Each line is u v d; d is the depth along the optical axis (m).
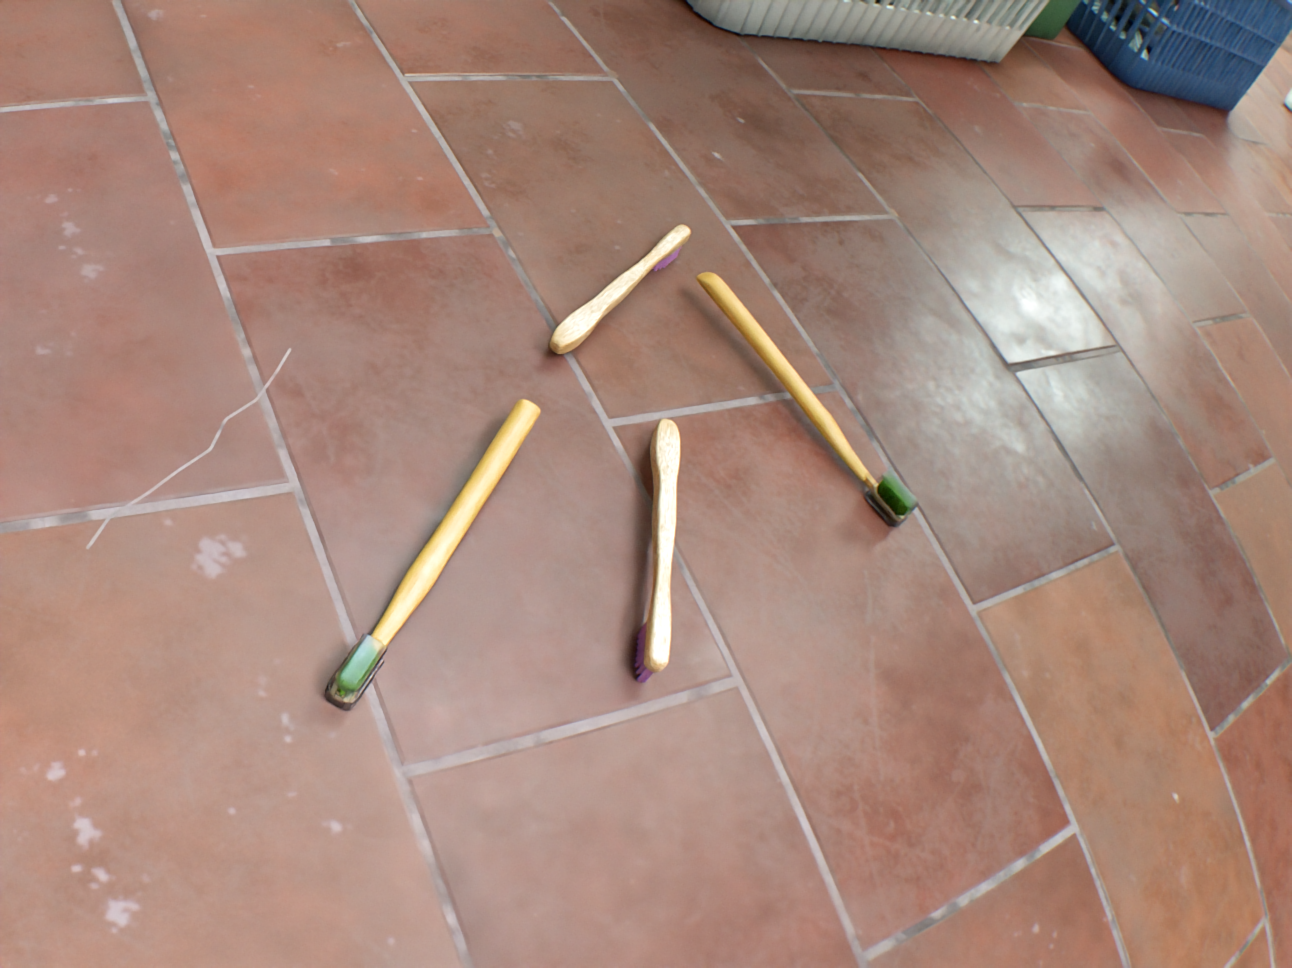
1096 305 0.764
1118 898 0.436
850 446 0.618
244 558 0.523
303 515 0.543
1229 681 0.534
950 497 0.603
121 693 0.473
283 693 0.482
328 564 0.528
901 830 0.463
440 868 0.440
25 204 0.655
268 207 0.678
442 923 0.424
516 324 0.642
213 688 0.480
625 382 0.624
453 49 0.821
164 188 0.677
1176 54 1.055
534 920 0.428
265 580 0.517
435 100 0.774
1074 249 0.811
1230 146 1.115
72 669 0.477
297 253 0.655
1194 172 1.008
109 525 0.525
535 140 0.761
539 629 0.517
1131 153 0.977
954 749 0.494
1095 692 0.522
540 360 0.626
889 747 0.492
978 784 0.481
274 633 0.500
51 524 0.523
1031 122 0.952
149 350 0.595
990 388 0.672
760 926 0.430
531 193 0.721
